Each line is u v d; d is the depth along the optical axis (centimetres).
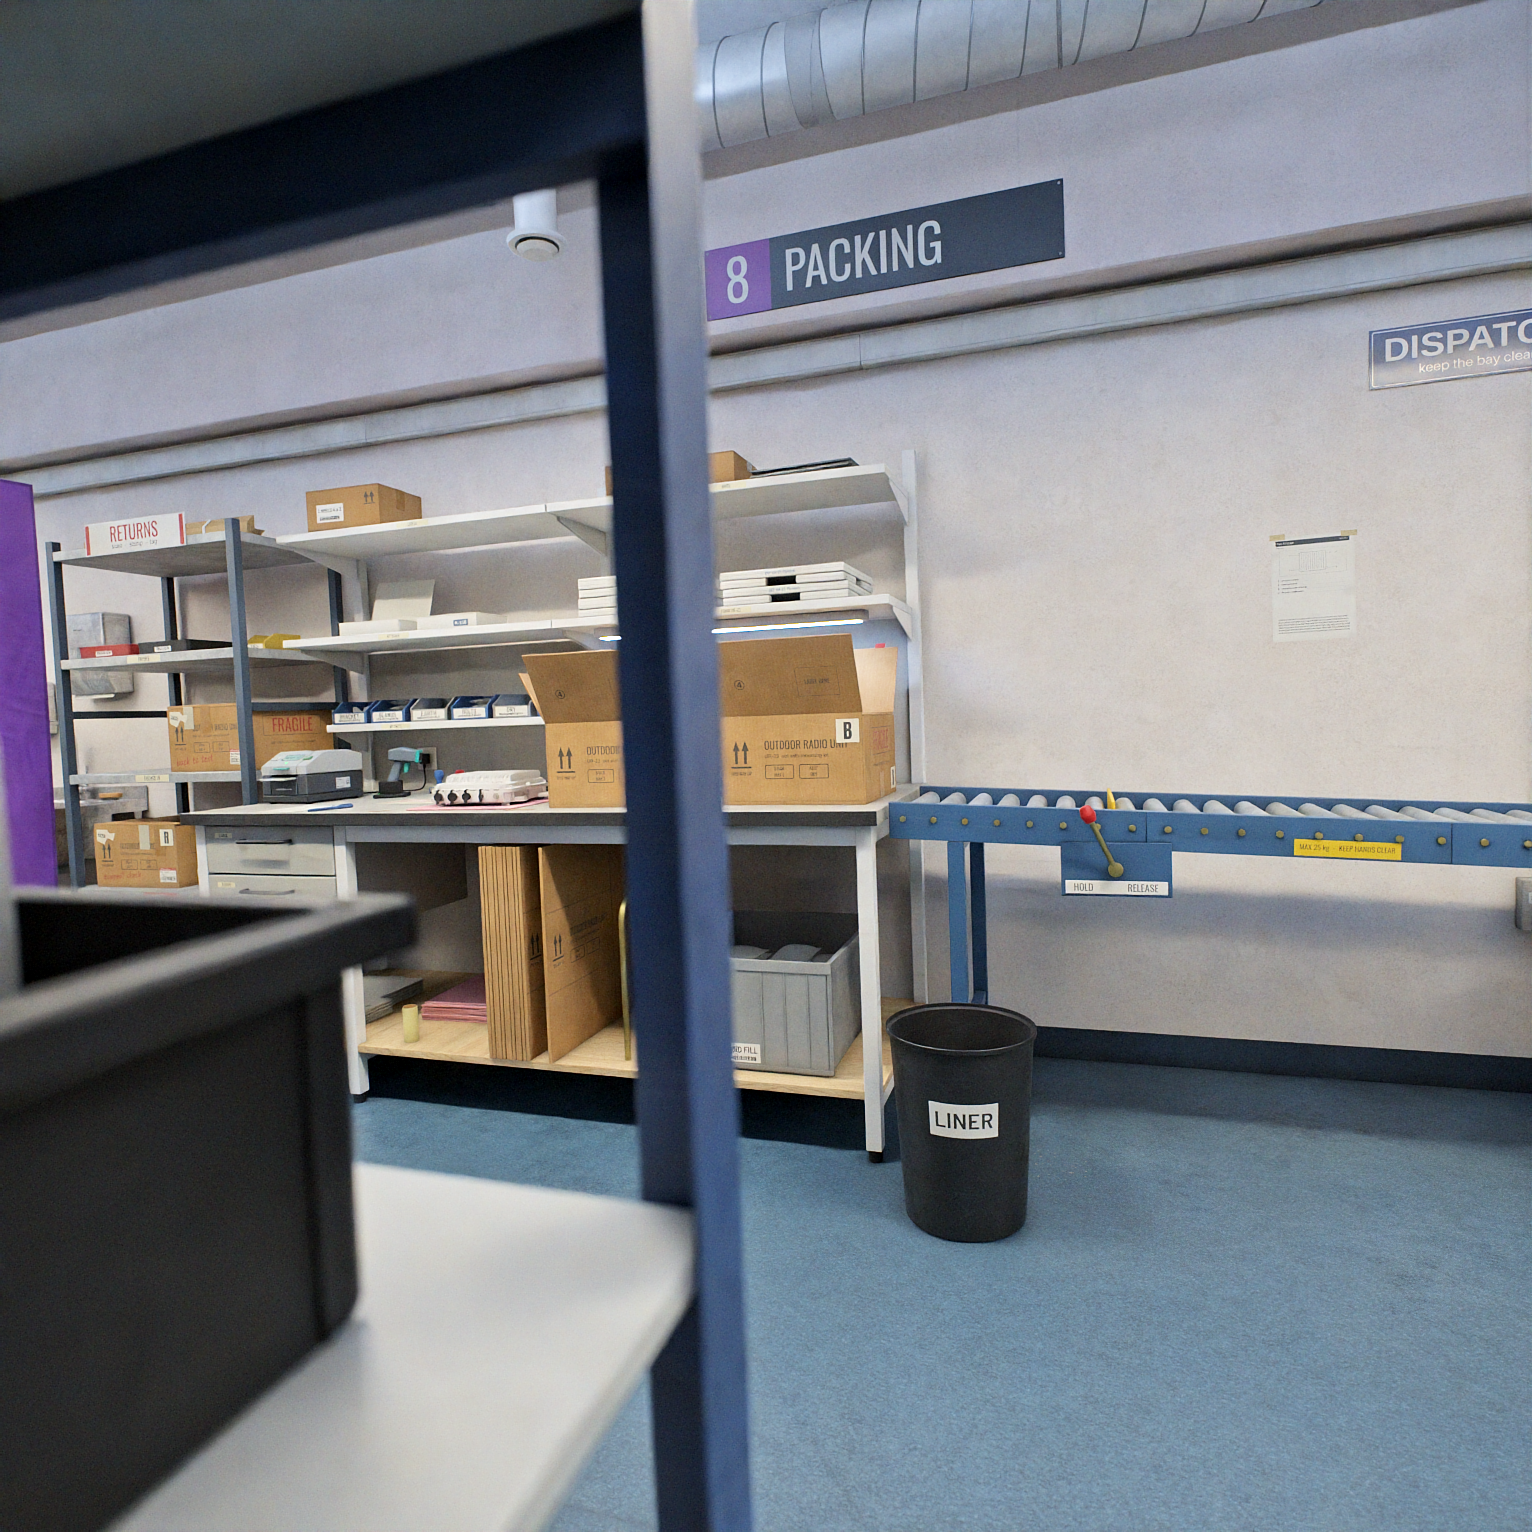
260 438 379.2
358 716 346.4
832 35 250.6
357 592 367.3
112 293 38.6
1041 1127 252.2
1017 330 287.0
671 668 28.4
